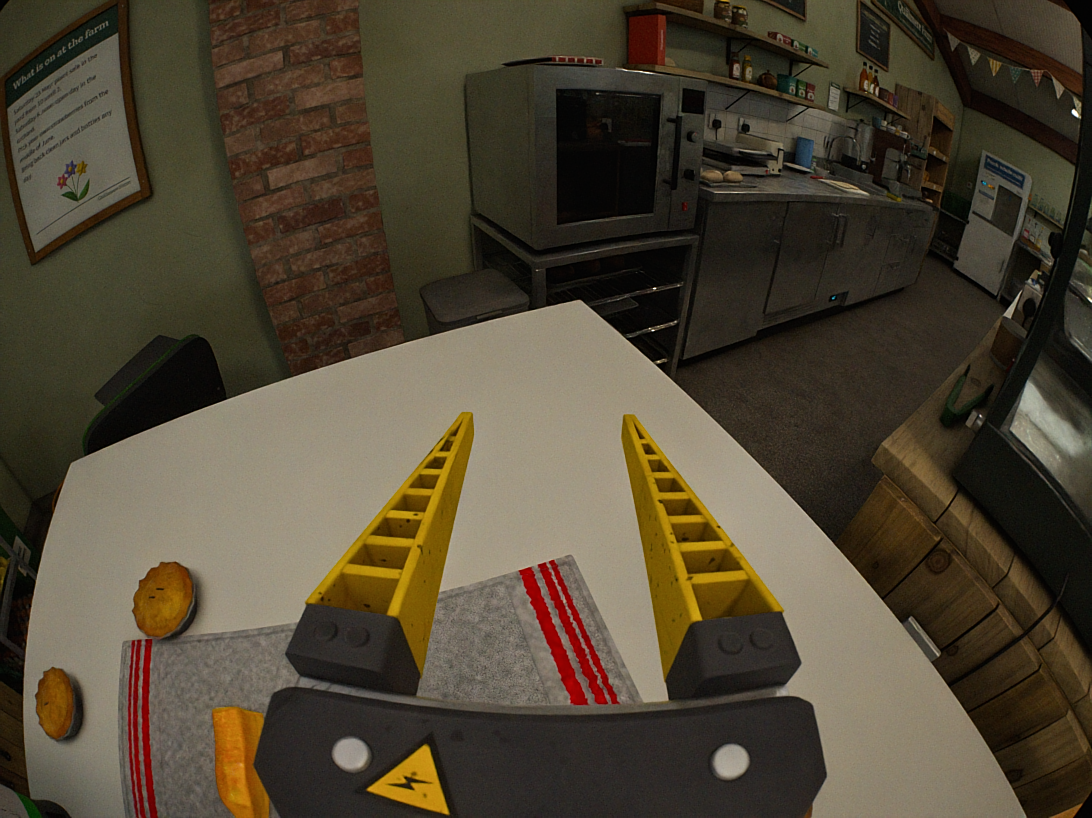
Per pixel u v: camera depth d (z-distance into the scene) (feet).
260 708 1.170
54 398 3.859
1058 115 4.256
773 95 5.627
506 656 1.408
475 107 4.462
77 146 2.421
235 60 2.510
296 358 4.770
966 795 0.610
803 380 6.709
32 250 2.639
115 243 3.512
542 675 1.353
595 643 1.437
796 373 6.855
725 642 0.216
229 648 1.330
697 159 4.410
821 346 7.526
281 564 1.665
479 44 4.286
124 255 3.675
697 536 0.331
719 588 0.268
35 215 2.458
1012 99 6.303
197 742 0.998
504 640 1.454
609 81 3.445
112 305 3.897
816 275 6.766
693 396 6.422
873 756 0.935
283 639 1.398
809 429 5.826
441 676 1.345
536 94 3.294
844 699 1.144
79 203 2.857
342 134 3.536
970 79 7.680
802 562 1.622
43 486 4.243
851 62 6.378
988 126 8.612
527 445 2.195
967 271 11.799
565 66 3.203
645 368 2.656
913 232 7.963
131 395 2.429
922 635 1.325
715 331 6.375
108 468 2.036
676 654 0.253
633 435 0.458
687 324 6.058
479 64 4.474
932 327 8.510
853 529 1.727
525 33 4.385
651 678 1.333
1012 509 1.020
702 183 4.998
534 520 1.864
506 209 4.677
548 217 4.154
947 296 10.352
